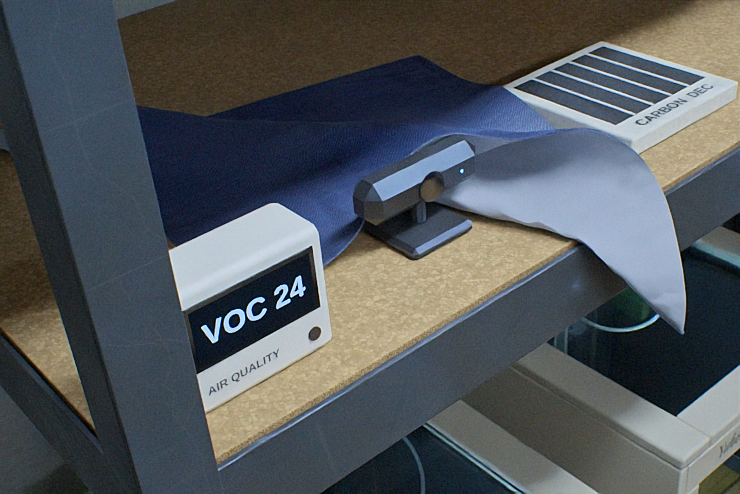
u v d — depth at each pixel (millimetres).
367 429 537
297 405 504
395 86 817
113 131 369
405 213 636
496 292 577
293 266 501
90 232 378
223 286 477
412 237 612
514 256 601
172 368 429
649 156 691
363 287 586
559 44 869
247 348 502
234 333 492
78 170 366
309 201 666
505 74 824
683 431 1053
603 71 775
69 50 347
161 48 932
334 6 993
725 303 1410
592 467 1140
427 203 645
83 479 547
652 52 839
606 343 1622
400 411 551
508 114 742
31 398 567
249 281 486
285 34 938
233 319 488
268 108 800
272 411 502
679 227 679
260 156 713
